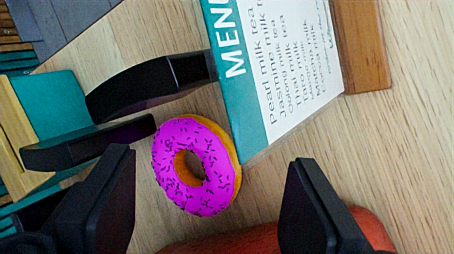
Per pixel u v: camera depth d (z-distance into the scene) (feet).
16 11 5.498
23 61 5.362
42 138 1.231
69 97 1.374
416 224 0.812
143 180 1.368
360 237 0.223
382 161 0.817
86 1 4.898
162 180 1.115
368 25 0.732
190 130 0.997
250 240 0.941
